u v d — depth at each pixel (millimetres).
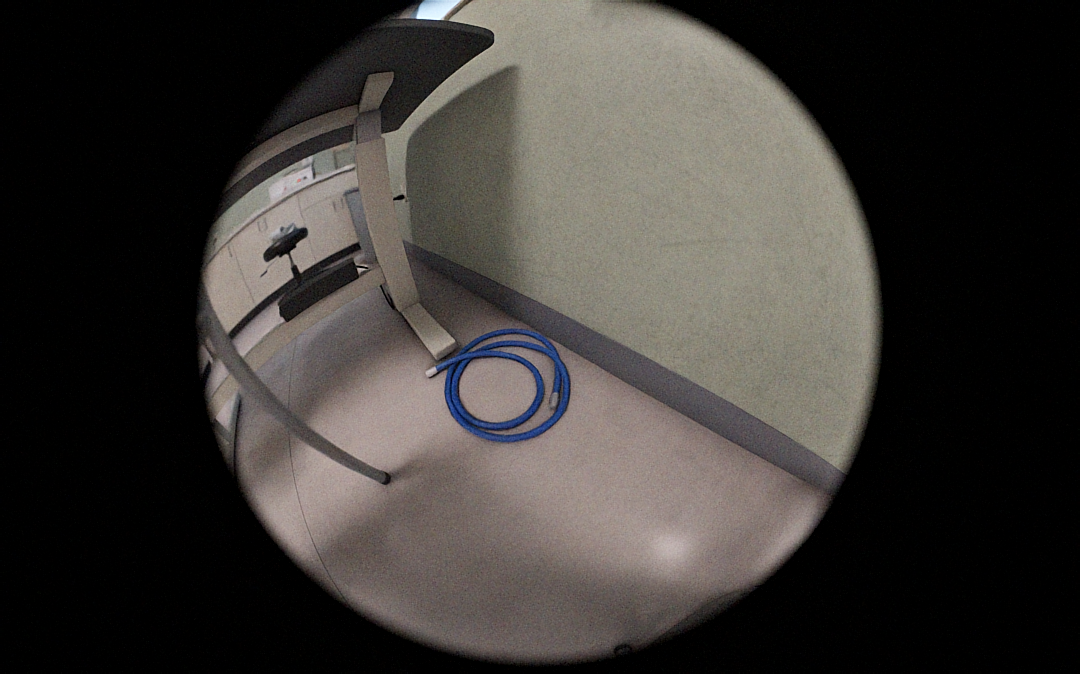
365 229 1047
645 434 359
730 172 149
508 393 451
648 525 217
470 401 432
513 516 252
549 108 251
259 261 666
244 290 569
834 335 93
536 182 366
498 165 400
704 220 211
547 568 176
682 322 309
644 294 339
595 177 288
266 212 558
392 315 687
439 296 777
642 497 261
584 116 230
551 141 293
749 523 137
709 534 163
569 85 202
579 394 447
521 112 285
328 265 1402
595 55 137
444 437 361
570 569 173
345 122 215
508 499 276
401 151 686
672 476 280
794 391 170
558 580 157
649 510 239
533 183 372
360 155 303
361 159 312
